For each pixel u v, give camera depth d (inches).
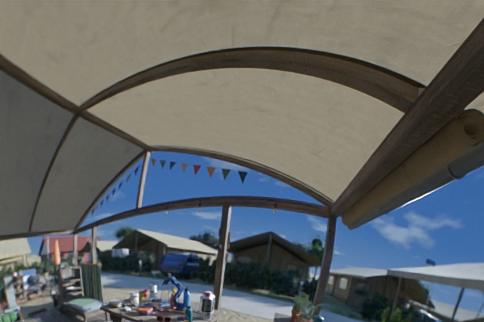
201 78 11.91
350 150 17.16
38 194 49.36
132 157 71.31
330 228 51.91
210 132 39.05
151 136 51.05
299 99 11.20
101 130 36.62
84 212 107.33
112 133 42.44
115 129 39.44
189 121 33.04
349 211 36.81
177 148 61.65
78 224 115.78
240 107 20.29
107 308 58.72
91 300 112.18
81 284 136.88
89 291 126.25
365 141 11.86
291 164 40.80
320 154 26.16
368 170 15.46
